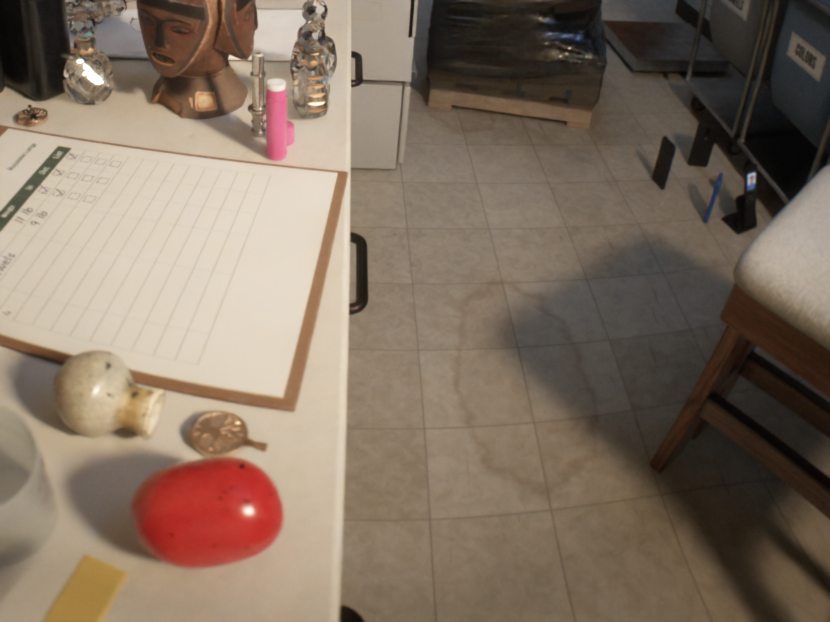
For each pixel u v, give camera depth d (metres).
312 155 0.549
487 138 2.313
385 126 2.064
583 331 1.441
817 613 0.776
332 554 0.231
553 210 1.914
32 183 0.485
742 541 0.866
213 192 0.490
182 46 0.567
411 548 0.933
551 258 1.710
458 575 0.872
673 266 1.628
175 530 0.206
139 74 0.679
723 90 2.361
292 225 0.456
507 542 0.926
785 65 1.788
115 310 0.370
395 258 1.734
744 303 0.773
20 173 0.496
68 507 0.243
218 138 0.570
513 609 0.805
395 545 0.941
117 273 0.401
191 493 0.217
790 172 1.795
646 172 2.078
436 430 1.201
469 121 2.426
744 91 2.009
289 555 0.230
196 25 0.559
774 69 1.854
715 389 0.955
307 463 0.281
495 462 1.109
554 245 1.761
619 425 1.155
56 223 0.443
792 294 0.696
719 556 0.848
